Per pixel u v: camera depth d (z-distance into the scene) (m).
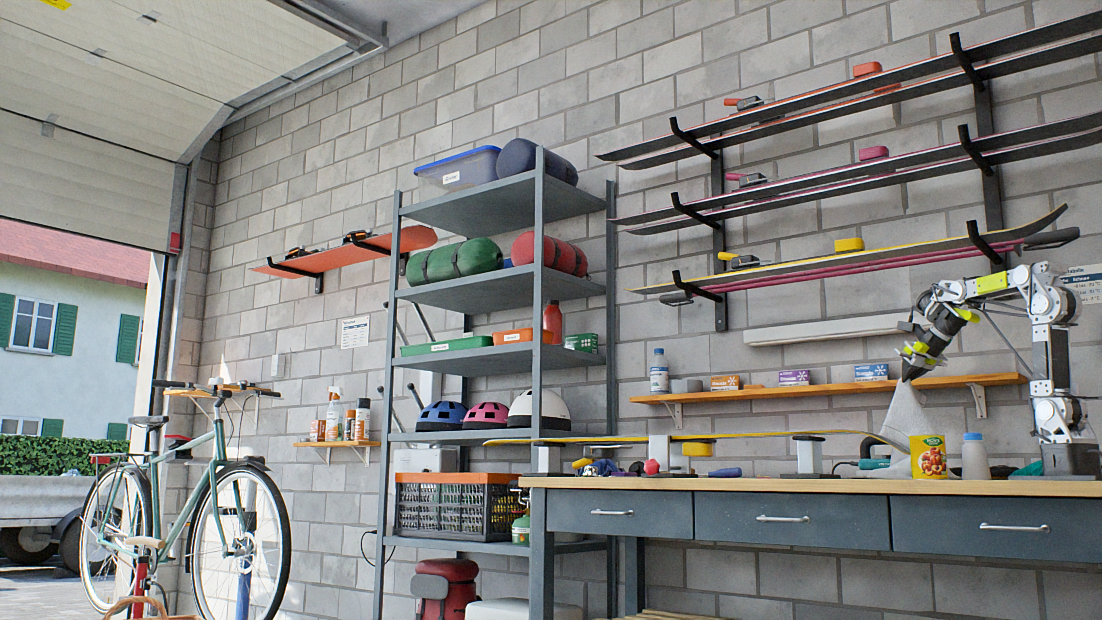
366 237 3.825
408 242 3.772
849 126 2.696
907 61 2.611
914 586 2.356
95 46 4.125
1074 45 2.219
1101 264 2.197
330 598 3.926
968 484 1.753
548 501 2.480
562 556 3.130
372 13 4.023
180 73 4.390
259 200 4.902
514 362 3.101
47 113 4.410
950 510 1.797
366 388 4.011
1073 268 2.236
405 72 4.219
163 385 3.439
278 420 4.422
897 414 2.145
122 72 4.342
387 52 4.342
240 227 4.988
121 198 4.724
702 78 3.083
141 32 3.990
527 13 3.728
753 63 2.957
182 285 4.905
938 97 2.533
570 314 3.295
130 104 4.532
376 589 3.080
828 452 2.569
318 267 4.235
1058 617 2.132
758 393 2.605
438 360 3.076
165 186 4.935
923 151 2.282
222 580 4.509
